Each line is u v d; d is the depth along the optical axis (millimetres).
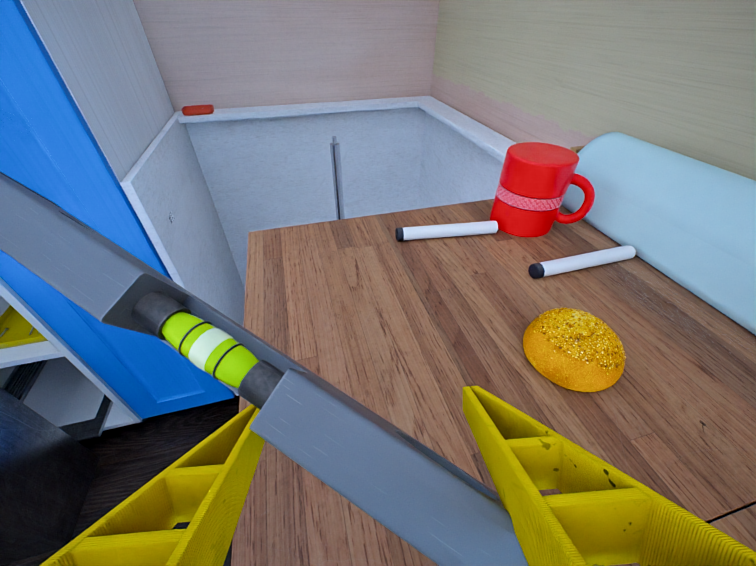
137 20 874
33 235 90
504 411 86
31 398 1130
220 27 956
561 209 469
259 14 960
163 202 776
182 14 918
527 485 60
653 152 387
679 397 246
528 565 64
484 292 335
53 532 861
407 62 1142
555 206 389
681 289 338
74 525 930
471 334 293
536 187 370
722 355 275
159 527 68
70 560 54
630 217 383
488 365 268
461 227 404
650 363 269
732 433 225
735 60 407
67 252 88
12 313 923
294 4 966
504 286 342
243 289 1516
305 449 71
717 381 256
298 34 1013
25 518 794
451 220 446
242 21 960
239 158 1170
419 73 1174
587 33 588
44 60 492
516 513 64
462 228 404
